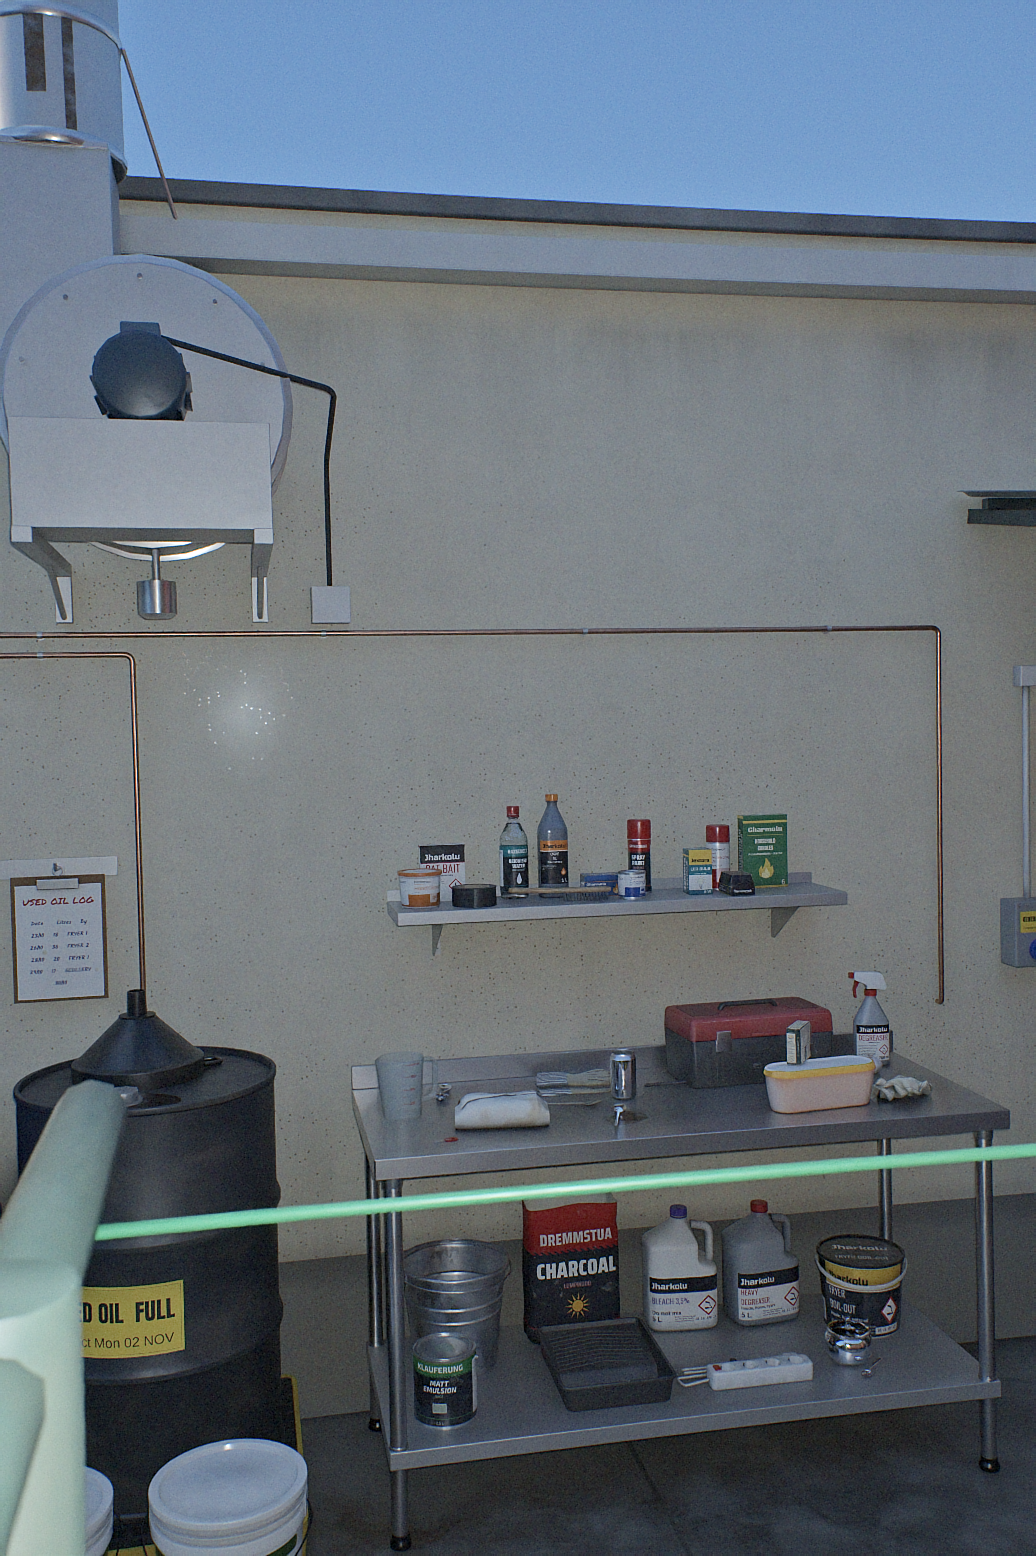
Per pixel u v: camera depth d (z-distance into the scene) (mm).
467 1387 3242
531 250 3607
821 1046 3669
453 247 3568
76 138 3091
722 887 3748
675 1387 3398
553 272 3620
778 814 3851
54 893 3510
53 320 3089
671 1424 3250
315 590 3602
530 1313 3639
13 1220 484
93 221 3116
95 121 3127
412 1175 3086
